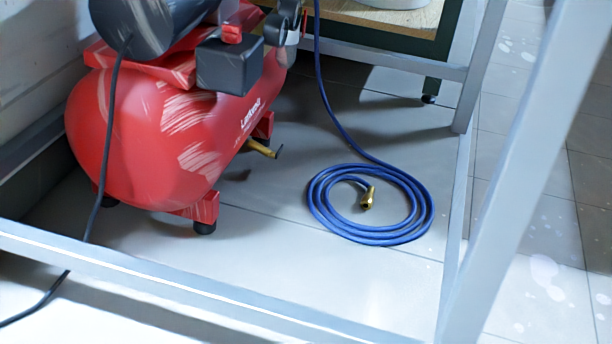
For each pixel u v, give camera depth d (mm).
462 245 1009
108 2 757
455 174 1181
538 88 426
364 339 642
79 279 863
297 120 1293
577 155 1290
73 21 966
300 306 670
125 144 815
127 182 856
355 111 1352
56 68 952
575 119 1427
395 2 1393
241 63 775
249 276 900
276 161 1157
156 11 745
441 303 894
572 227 1081
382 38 1364
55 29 926
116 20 769
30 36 873
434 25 1352
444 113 1386
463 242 1016
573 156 1285
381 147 1238
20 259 883
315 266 932
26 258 885
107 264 694
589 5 386
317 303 870
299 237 983
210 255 929
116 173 850
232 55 773
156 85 795
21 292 833
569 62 409
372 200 1057
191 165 829
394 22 1343
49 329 787
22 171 929
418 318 867
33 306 805
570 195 1163
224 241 958
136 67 801
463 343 591
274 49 1059
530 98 432
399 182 1126
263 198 1058
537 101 431
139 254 915
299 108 1338
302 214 1033
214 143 836
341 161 1180
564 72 414
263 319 667
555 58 411
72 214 974
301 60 1544
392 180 1135
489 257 522
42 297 817
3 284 841
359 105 1377
